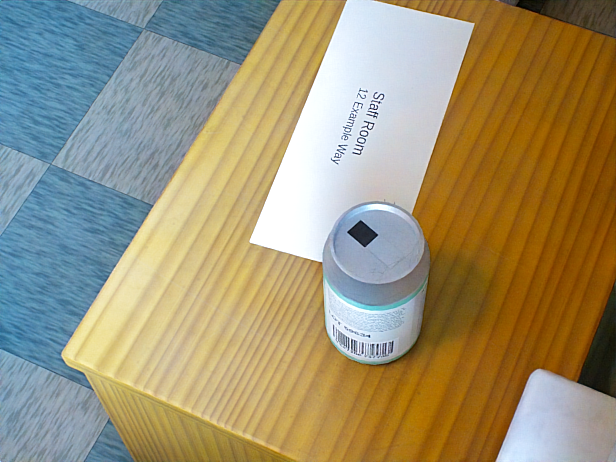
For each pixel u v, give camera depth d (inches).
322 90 33.14
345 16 34.52
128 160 68.96
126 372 28.88
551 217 30.77
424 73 33.32
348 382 28.54
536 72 33.27
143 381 28.74
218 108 33.00
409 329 27.11
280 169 31.79
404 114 32.60
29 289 64.69
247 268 30.29
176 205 31.37
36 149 69.58
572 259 30.10
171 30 74.01
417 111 32.64
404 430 27.86
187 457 33.36
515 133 32.21
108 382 29.36
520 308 29.43
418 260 24.83
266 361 28.91
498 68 33.39
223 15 74.51
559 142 32.00
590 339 28.94
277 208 31.14
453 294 29.69
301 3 34.91
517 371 28.55
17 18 74.90
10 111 71.10
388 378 28.56
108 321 29.63
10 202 67.70
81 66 72.73
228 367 28.86
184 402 28.42
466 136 32.21
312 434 27.88
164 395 28.53
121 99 71.31
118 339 29.36
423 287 25.77
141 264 30.46
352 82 33.25
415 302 25.91
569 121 32.35
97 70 72.53
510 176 31.48
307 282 30.02
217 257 30.49
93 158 69.12
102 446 59.82
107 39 73.79
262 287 29.98
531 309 29.40
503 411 28.02
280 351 29.03
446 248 30.40
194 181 31.75
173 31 73.96
